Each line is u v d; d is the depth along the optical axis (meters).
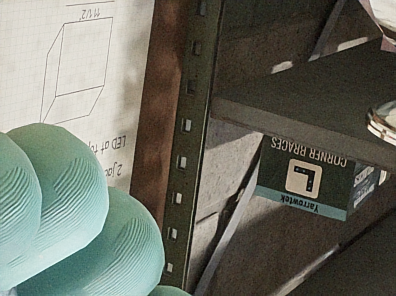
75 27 0.772
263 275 1.304
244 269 1.244
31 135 0.120
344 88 1.098
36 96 0.754
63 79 0.777
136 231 0.134
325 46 1.269
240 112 0.926
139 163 0.914
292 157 0.988
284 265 1.360
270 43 1.127
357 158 0.874
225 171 1.119
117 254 0.131
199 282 1.121
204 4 0.949
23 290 0.133
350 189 0.969
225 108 0.934
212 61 0.917
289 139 0.905
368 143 0.865
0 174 0.101
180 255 0.985
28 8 0.716
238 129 1.118
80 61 0.790
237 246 1.205
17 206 0.101
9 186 0.101
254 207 1.216
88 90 0.811
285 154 0.991
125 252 0.132
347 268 1.463
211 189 1.101
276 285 1.355
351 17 1.319
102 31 0.804
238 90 1.035
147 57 0.875
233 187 1.149
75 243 0.122
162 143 0.940
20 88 0.734
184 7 0.906
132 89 0.868
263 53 1.119
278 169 0.998
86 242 0.123
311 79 1.117
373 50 1.306
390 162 0.858
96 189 0.121
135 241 0.133
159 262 0.137
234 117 0.931
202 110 0.934
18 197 0.101
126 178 0.900
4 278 0.122
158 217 0.974
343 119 0.983
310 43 1.226
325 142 0.887
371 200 1.619
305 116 0.976
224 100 0.932
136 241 0.133
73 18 0.766
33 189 0.104
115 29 0.820
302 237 1.389
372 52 1.293
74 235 0.120
